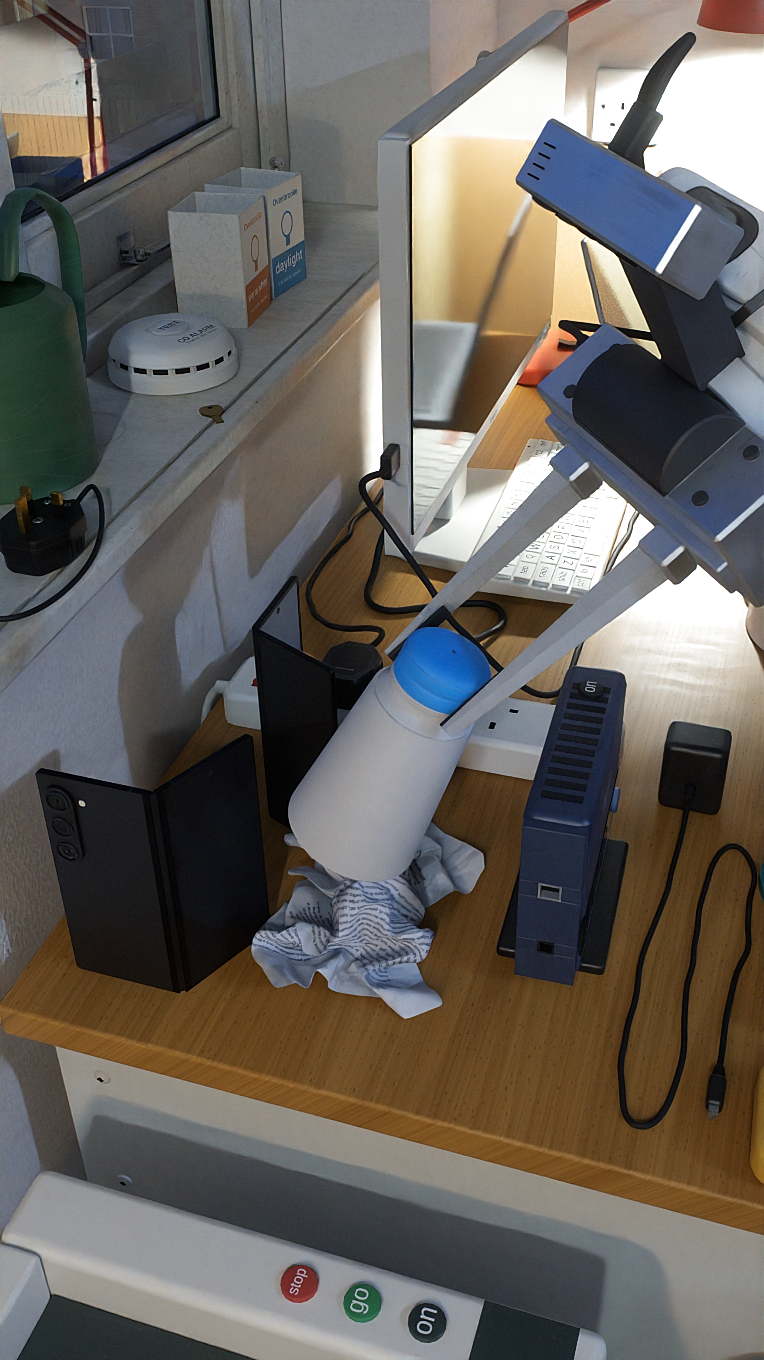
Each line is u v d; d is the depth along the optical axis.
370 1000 0.802
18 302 0.941
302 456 1.225
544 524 0.556
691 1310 0.785
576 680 0.841
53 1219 0.730
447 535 1.252
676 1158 0.707
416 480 1.006
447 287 1.001
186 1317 0.702
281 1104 0.767
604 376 0.515
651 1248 0.764
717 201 0.490
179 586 1.014
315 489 1.274
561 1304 0.824
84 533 0.848
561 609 1.165
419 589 1.199
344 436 1.331
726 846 0.903
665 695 1.055
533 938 0.779
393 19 1.386
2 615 0.790
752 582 0.495
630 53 1.610
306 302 1.237
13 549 0.817
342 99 1.448
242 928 0.828
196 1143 0.855
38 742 0.848
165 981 0.807
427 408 1.002
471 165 1.009
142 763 1.001
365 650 1.016
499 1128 0.725
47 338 0.864
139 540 0.893
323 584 1.210
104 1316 0.723
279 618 0.893
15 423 0.877
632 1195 0.710
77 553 0.843
